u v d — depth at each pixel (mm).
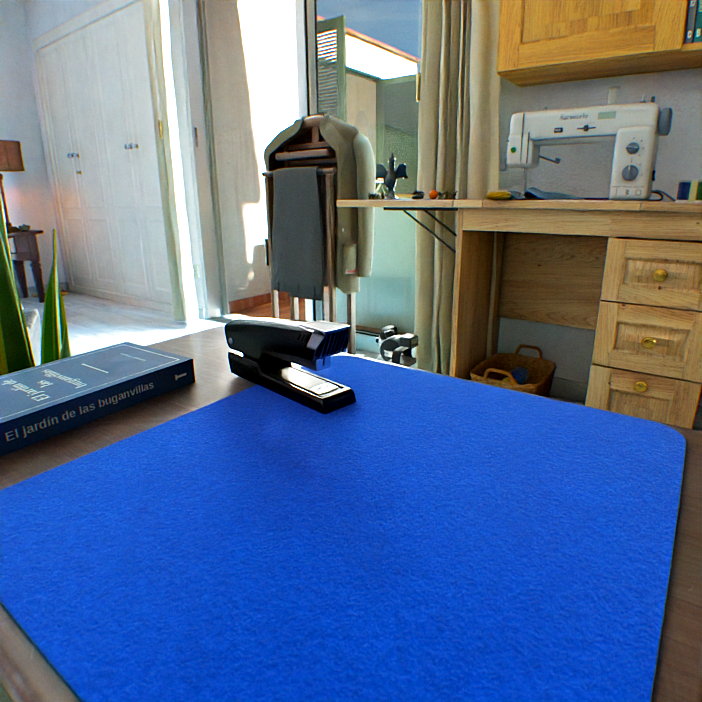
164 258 3346
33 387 395
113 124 3329
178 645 188
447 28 1687
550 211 1391
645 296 1283
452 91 1752
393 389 443
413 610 205
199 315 3249
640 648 183
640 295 1290
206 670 178
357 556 237
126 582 220
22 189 3974
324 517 266
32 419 348
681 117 1487
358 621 199
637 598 207
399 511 271
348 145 1929
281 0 3307
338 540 248
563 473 305
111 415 399
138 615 202
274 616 202
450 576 223
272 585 219
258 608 206
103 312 3479
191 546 244
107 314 3416
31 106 3909
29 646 188
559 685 170
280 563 232
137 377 417
